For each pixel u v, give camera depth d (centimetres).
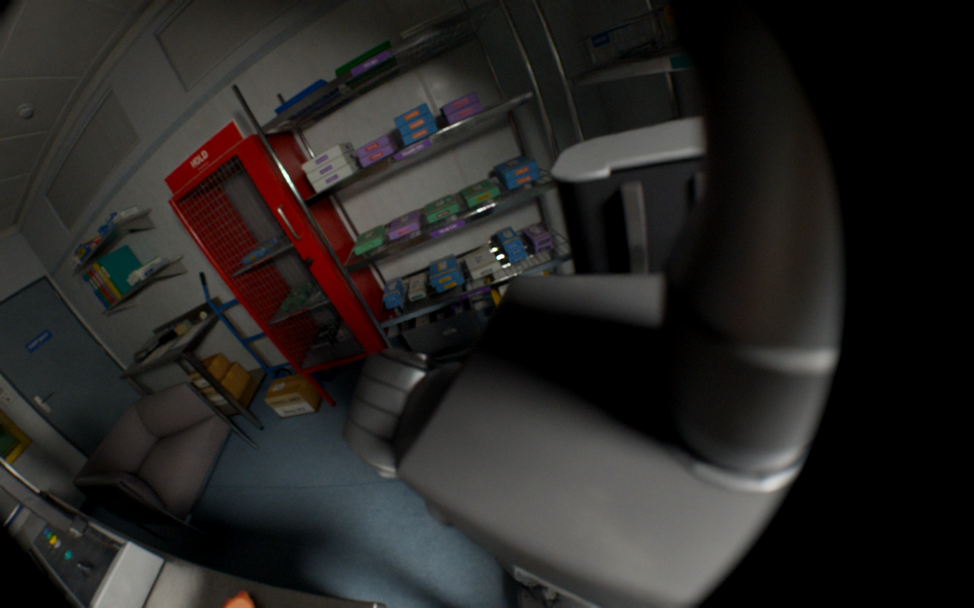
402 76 128.6
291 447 166.6
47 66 96.8
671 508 6.0
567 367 12.8
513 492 9.3
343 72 100.6
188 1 114.6
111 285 174.7
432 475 11.5
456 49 120.1
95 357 245.8
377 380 22.3
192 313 214.0
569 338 14.1
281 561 101.9
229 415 190.0
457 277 136.3
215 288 201.0
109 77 133.8
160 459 128.6
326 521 114.2
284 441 173.8
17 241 197.4
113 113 146.5
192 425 153.6
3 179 137.0
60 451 176.2
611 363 11.6
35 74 94.3
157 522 105.2
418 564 84.2
